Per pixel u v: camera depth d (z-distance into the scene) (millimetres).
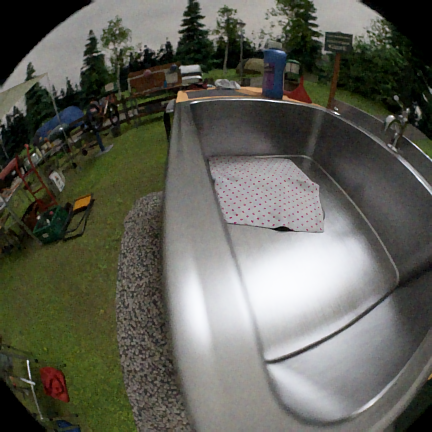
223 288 75
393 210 290
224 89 647
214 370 52
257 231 372
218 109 418
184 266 80
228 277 78
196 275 79
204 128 458
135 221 1241
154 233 1166
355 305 255
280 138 534
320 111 439
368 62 1625
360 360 85
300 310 264
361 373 64
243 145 535
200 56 9763
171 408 486
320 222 383
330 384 75
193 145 166
